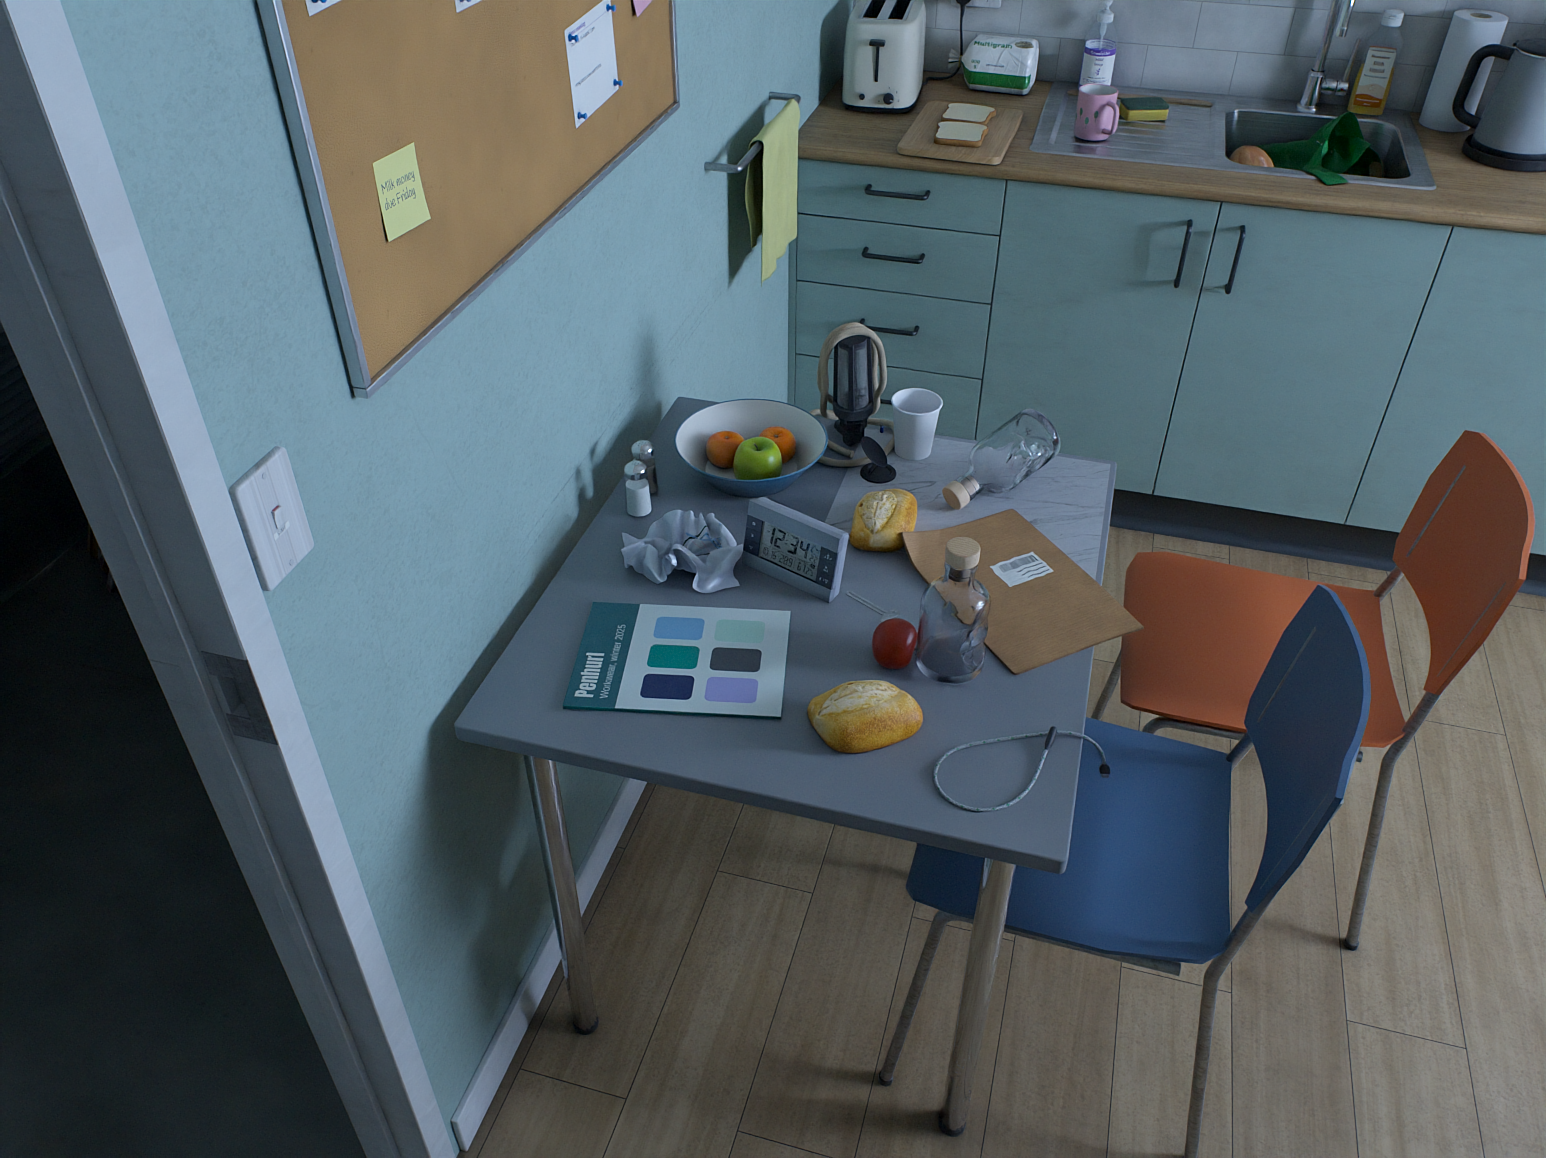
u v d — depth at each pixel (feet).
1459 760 7.963
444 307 4.351
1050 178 8.153
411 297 4.130
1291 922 6.990
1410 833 7.493
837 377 6.205
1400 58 8.853
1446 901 7.102
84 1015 6.536
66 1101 6.162
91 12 2.726
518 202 4.752
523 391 5.176
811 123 8.853
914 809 4.515
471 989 5.758
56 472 9.433
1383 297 8.082
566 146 5.074
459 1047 5.741
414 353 4.174
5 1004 6.588
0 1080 6.250
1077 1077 6.258
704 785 4.634
